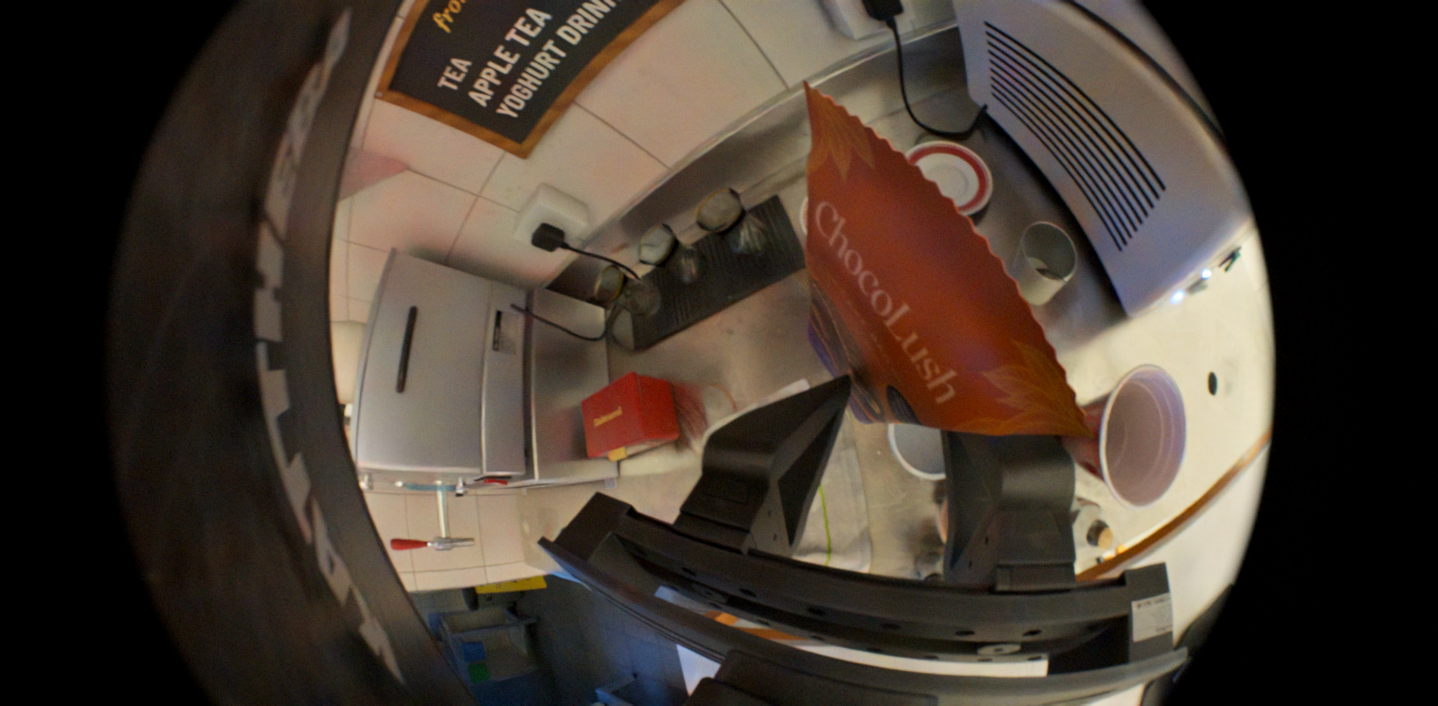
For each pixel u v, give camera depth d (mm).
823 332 140
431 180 320
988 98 178
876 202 51
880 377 85
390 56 133
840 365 138
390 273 317
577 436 486
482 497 751
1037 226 157
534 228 410
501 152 323
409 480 428
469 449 354
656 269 528
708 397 434
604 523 80
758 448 76
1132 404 92
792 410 95
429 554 575
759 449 76
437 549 399
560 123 310
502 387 419
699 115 334
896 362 66
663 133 355
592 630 1828
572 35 200
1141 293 83
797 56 254
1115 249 102
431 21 125
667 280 511
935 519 236
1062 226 169
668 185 424
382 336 296
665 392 464
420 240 411
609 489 533
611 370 577
